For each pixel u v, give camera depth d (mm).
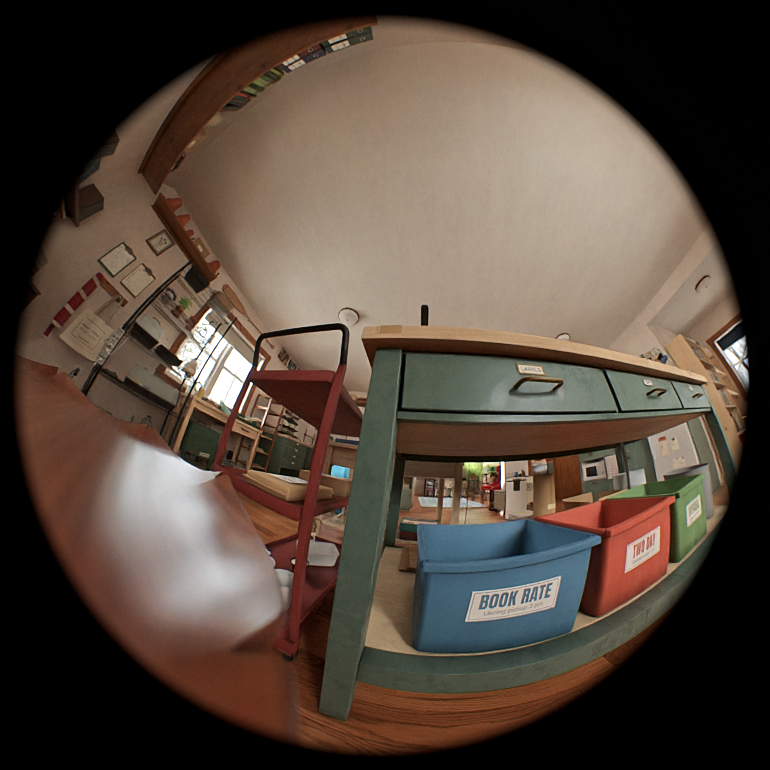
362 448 286
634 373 215
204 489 152
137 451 119
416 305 1981
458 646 95
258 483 382
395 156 650
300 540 260
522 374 301
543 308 1506
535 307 1540
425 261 1471
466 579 176
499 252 1176
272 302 2113
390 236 1295
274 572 64
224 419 1473
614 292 838
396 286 1792
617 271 651
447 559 376
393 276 1685
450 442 439
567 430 285
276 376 482
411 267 1559
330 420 397
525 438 359
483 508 2626
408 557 546
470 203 876
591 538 121
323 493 531
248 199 859
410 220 1131
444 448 522
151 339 688
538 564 148
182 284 1040
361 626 122
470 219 999
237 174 608
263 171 661
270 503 298
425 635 125
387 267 1598
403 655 97
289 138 459
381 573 423
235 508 150
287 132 410
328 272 1703
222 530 100
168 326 1001
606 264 688
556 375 281
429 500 4044
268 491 381
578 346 269
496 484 2920
